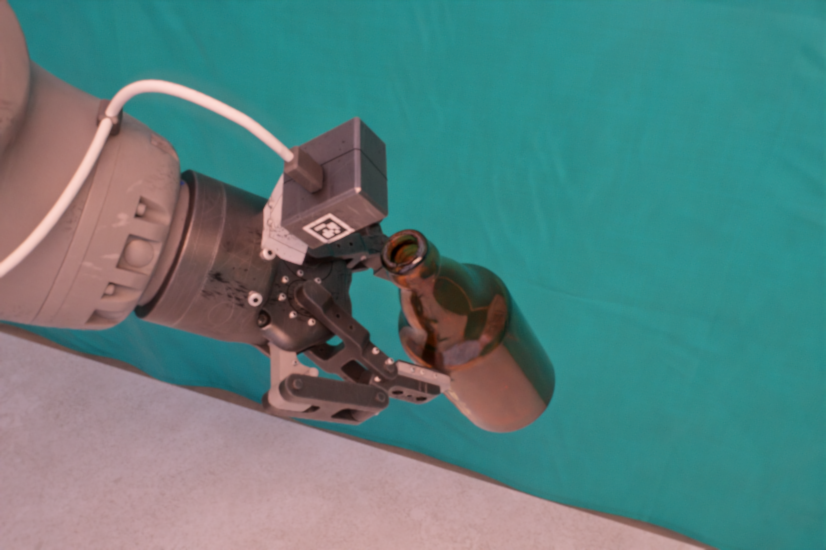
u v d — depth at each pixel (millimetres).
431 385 410
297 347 366
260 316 360
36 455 884
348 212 310
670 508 827
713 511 802
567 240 705
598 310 730
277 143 292
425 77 686
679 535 963
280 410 360
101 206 294
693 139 629
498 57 650
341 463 900
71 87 313
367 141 319
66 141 289
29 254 284
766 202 632
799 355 683
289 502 845
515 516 845
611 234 688
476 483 884
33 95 285
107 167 297
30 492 837
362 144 314
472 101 678
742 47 584
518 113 667
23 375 1004
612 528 838
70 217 287
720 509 797
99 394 981
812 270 643
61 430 921
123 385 998
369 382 385
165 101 803
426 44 671
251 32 722
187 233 327
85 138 295
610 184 666
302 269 388
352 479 879
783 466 747
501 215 722
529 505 860
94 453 892
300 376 354
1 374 1004
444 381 412
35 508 819
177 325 351
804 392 701
